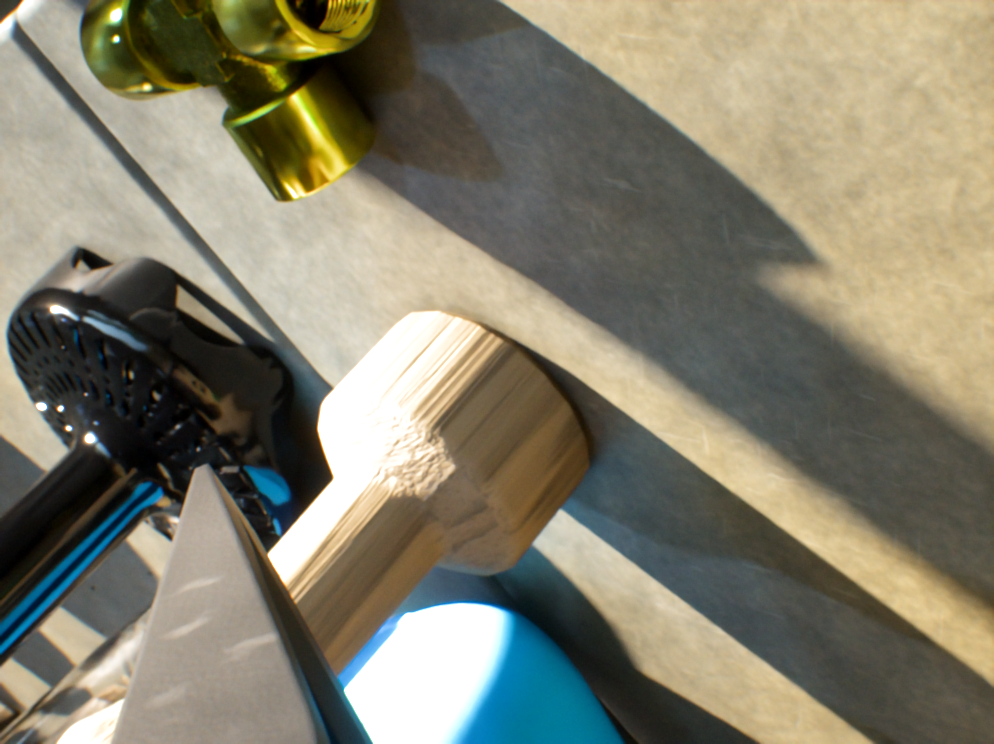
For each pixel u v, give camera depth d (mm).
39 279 412
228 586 140
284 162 283
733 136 242
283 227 345
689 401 297
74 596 669
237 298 383
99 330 384
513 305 311
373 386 312
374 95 291
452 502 308
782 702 356
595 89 253
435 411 306
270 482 391
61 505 396
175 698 127
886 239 237
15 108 384
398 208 312
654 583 354
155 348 381
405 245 320
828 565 307
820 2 214
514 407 311
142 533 554
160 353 381
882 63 215
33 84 370
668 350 290
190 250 380
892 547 290
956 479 266
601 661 399
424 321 323
